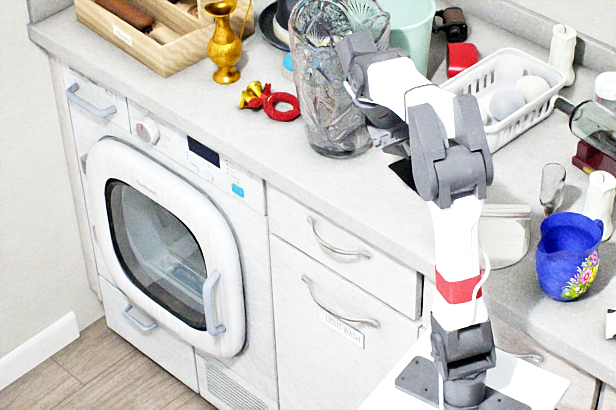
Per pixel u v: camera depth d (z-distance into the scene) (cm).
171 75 256.5
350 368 253.0
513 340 212.6
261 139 240.1
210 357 297.6
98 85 271.1
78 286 323.4
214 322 270.8
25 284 308.8
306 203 231.4
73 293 323.1
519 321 205.4
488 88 248.4
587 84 250.7
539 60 243.9
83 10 268.7
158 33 260.0
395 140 205.7
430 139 170.2
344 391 259.0
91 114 280.4
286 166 234.0
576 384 206.6
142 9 272.9
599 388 211.8
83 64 263.6
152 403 312.7
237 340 278.0
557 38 244.5
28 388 317.0
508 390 193.4
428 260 214.7
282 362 270.9
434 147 170.3
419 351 200.0
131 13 266.0
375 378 248.4
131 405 312.3
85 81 274.2
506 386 194.0
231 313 271.9
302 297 252.5
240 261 267.5
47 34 269.4
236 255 263.9
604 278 210.0
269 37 265.3
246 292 272.1
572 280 200.5
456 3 271.8
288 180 231.8
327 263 240.4
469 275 178.7
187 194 262.3
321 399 267.1
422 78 181.4
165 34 259.6
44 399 314.2
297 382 270.7
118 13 266.2
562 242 208.7
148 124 261.3
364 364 248.7
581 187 227.4
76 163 297.1
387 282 229.9
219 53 248.6
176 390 315.7
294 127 242.6
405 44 238.3
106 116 275.2
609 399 202.6
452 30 258.9
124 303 315.3
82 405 312.6
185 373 310.5
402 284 227.0
